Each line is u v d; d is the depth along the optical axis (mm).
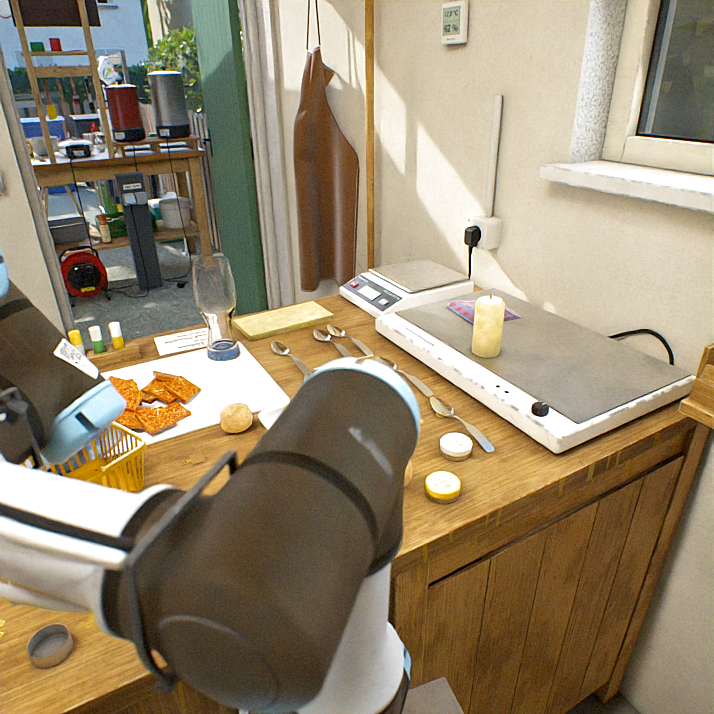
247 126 2404
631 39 1007
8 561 225
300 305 1287
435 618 752
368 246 1733
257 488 218
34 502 231
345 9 1634
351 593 211
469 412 897
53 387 338
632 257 1014
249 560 186
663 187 881
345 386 287
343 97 1768
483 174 1301
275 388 969
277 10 2023
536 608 901
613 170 1011
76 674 511
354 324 1216
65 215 6060
